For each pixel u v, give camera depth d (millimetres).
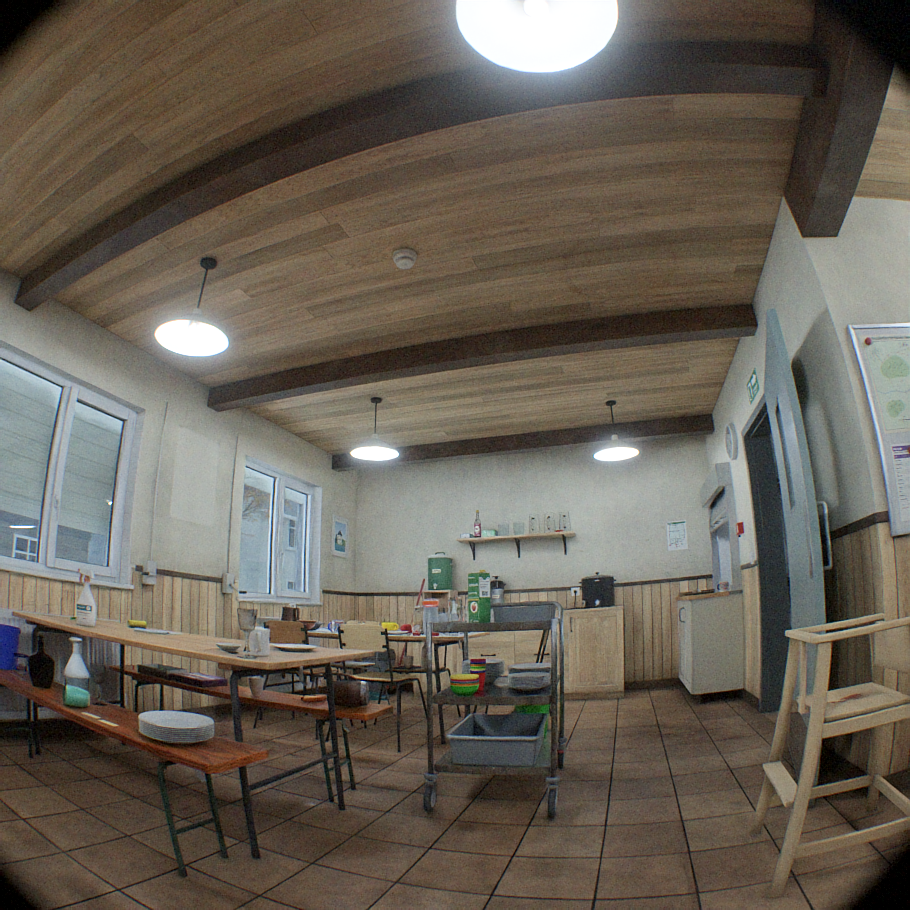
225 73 1386
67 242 2104
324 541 5584
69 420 2776
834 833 1071
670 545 5116
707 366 3730
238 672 1578
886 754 1228
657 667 4841
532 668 2465
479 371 3917
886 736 1252
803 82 1131
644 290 2817
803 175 1598
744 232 2207
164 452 3526
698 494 5143
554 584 5412
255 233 2313
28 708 1790
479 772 1982
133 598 3071
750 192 1924
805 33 1031
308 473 5424
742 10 1036
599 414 4772
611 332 3092
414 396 4365
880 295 1642
